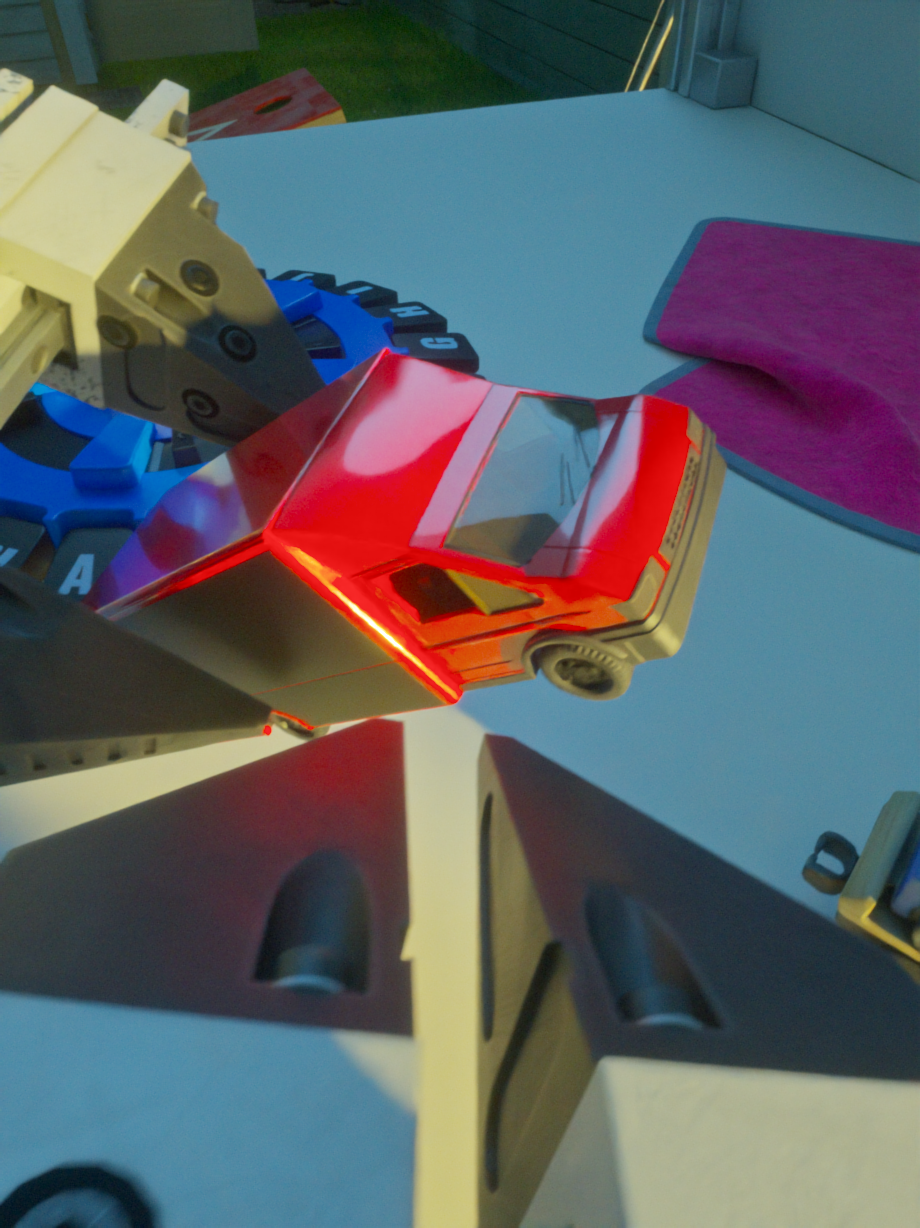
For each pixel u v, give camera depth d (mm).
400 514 118
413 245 492
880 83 569
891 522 298
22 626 134
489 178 574
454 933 198
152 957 55
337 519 117
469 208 533
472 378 135
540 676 254
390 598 125
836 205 530
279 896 66
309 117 2800
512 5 3989
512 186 561
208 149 635
